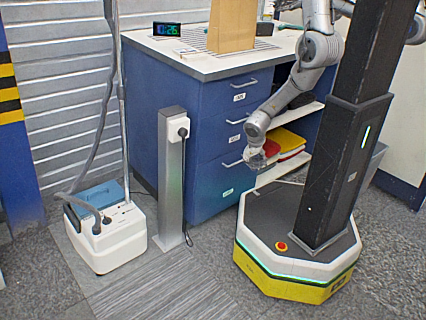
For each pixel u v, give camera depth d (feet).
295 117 6.343
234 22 4.827
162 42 5.280
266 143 6.720
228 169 5.446
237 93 4.811
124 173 4.935
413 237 5.981
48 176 5.937
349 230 4.874
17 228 5.375
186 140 4.948
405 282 5.152
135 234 5.038
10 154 4.822
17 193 5.133
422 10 3.628
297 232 4.595
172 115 4.377
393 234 6.017
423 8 3.646
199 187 5.145
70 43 5.242
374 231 6.054
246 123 3.757
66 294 4.666
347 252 4.521
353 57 3.391
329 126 3.763
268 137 7.474
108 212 5.017
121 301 4.623
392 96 3.810
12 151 4.823
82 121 5.923
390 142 6.633
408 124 6.282
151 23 6.004
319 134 3.902
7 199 5.069
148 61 5.205
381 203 6.740
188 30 6.029
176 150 4.697
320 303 4.614
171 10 6.175
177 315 4.496
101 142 6.362
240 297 4.777
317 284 4.415
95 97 5.894
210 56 4.783
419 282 5.167
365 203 6.712
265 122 3.750
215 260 5.306
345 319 4.582
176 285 4.884
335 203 4.181
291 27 6.542
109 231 4.700
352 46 3.372
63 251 5.290
